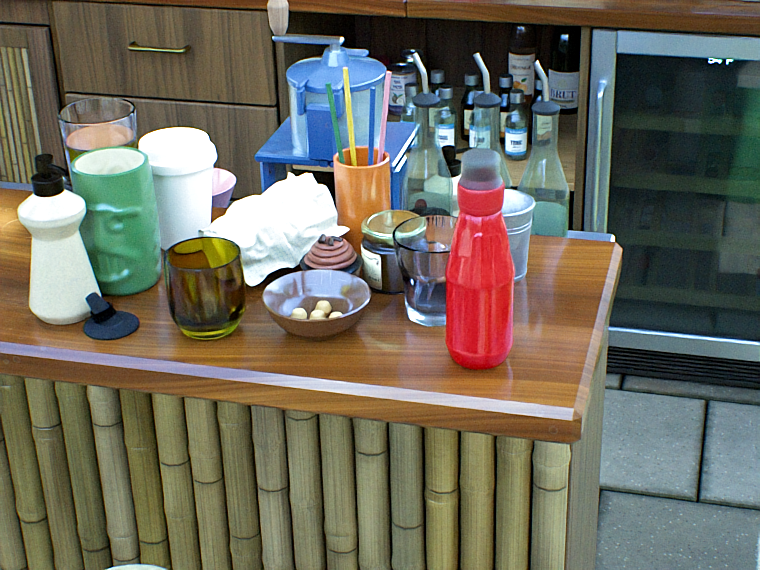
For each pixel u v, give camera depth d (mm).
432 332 1394
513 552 1687
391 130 1869
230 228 1473
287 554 1794
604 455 3011
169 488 1783
